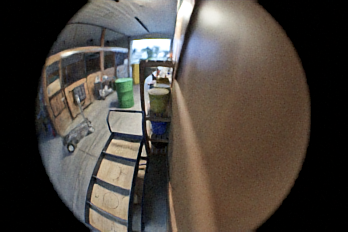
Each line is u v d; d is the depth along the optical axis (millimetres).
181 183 153
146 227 420
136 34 4345
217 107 92
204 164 108
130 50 5200
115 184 469
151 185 1013
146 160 1139
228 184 51
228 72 69
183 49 310
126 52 5013
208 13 73
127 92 2385
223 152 72
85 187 544
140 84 776
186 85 264
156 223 509
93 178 398
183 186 134
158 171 1227
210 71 108
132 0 711
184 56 310
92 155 1116
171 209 289
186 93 260
